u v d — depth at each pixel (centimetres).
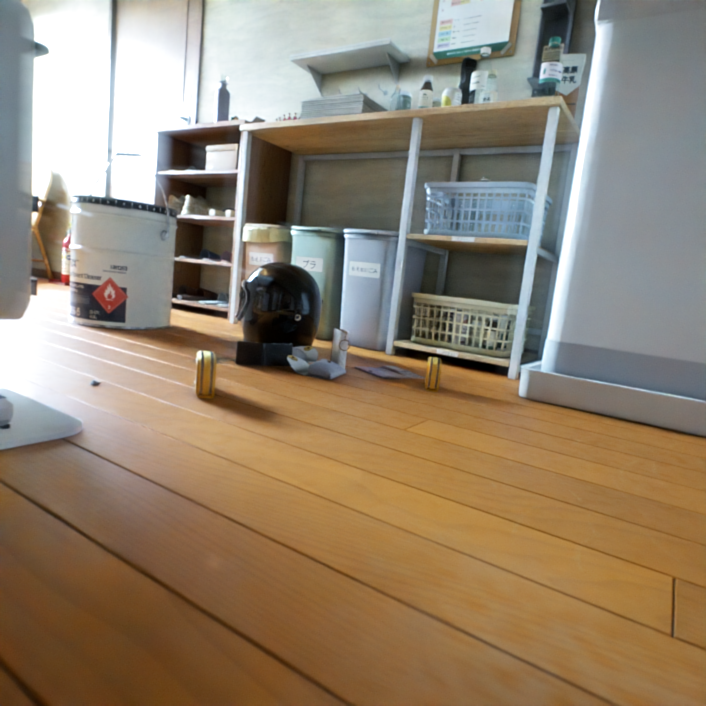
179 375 106.9
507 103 146.2
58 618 33.2
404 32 204.6
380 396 108.7
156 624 33.6
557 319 120.5
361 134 189.3
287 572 41.1
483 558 46.7
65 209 346.1
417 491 60.3
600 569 47.1
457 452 76.7
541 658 34.5
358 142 200.7
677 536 56.1
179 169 255.7
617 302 112.9
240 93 254.1
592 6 168.0
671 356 108.0
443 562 45.3
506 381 146.6
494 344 158.0
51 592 35.6
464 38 190.7
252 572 40.5
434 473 66.9
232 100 257.3
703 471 81.2
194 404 86.4
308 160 234.2
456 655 33.9
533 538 51.8
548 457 79.3
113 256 158.7
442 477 65.8
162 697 28.1
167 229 167.1
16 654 29.9
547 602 41.0
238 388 101.4
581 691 31.9
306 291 151.2
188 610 35.3
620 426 106.1
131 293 162.7
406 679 31.3
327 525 49.6
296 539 46.3
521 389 124.4
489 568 45.1
